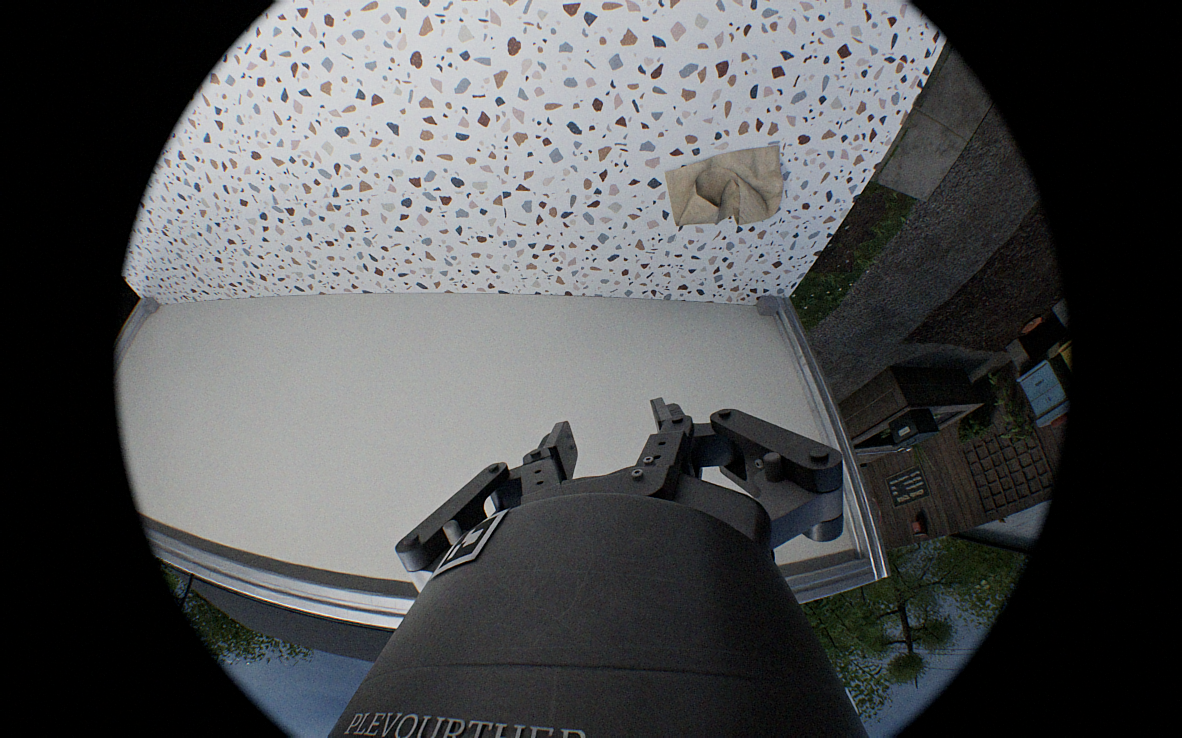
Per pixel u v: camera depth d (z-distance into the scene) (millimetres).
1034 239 1382
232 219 489
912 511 4188
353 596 364
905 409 2542
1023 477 2491
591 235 620
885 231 1528
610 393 624
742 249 653
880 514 4769
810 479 78
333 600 362
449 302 710
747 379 671
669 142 474
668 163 504
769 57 359
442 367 620
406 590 412
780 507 78
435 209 552
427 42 334
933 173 1196
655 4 314
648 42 355
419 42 332
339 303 683
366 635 6915
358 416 547
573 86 403
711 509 77
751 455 104
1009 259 1573
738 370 682
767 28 326
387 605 367
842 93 384
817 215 577
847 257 1701
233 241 531
